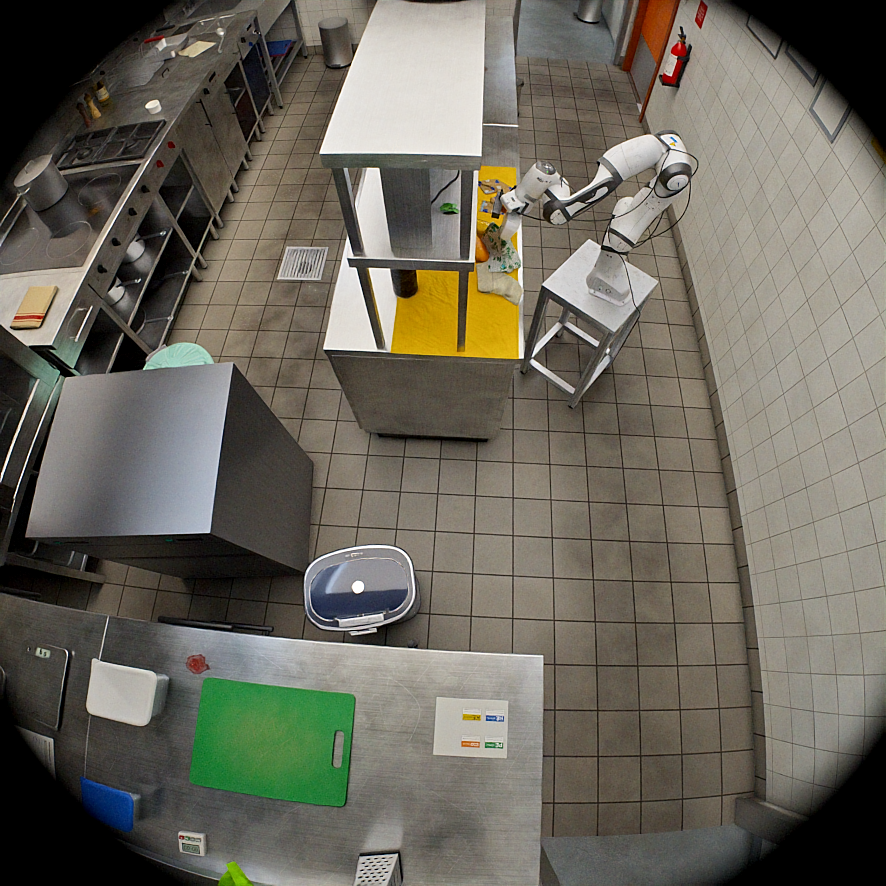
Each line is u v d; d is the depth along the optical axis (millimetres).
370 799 1118
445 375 1794
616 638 2105
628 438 2511
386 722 1196
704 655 2066
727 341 2429
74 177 2131
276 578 2210
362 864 1006
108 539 1322
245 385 1614
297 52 4156
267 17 3179
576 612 2153
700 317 2739
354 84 1062
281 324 2810
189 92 2424
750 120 2115
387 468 2438
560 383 2488
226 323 2817
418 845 1073
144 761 1132
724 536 2293
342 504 2359
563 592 2190
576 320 2826
